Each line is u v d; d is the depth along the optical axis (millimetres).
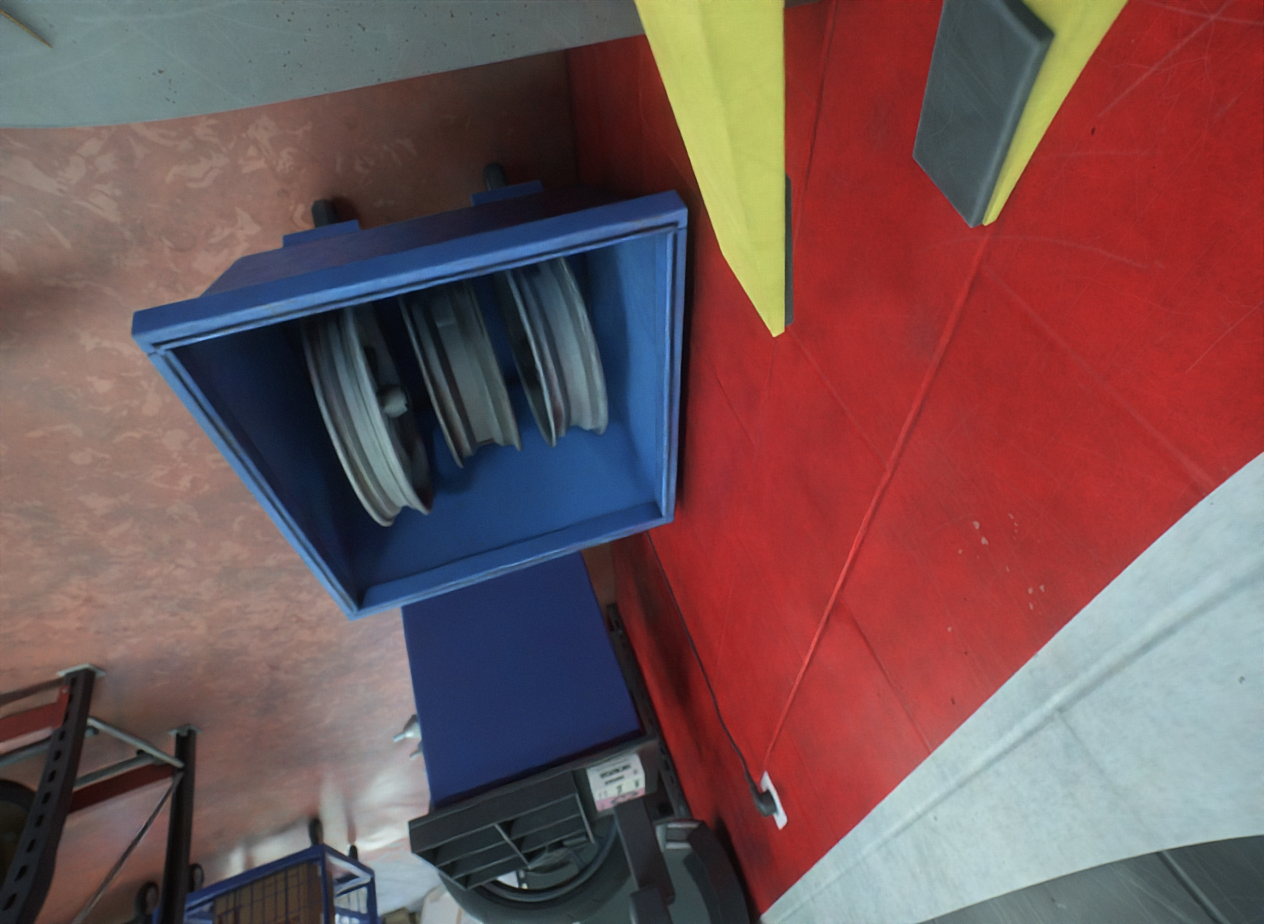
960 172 104
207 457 1630
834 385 628
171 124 1117
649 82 863
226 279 953
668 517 1267
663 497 1214
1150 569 364
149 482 1631
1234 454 310
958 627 547
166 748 2562
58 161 1117
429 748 1477
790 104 571
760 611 1020
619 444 1373
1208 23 287
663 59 78
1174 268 311
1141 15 304
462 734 1492
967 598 525
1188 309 310
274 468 962
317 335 1004
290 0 386
